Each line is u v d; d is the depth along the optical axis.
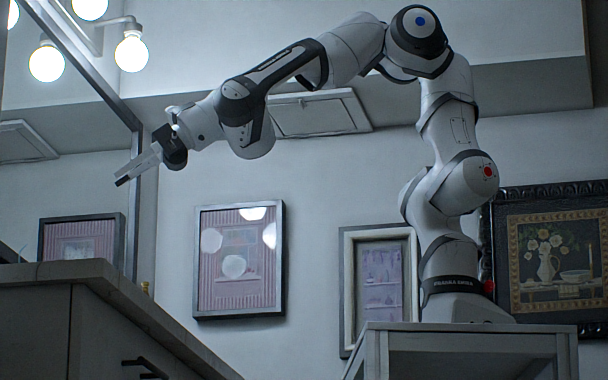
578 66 3.947
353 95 4.090
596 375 3.946
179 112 3.119
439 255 3.010
